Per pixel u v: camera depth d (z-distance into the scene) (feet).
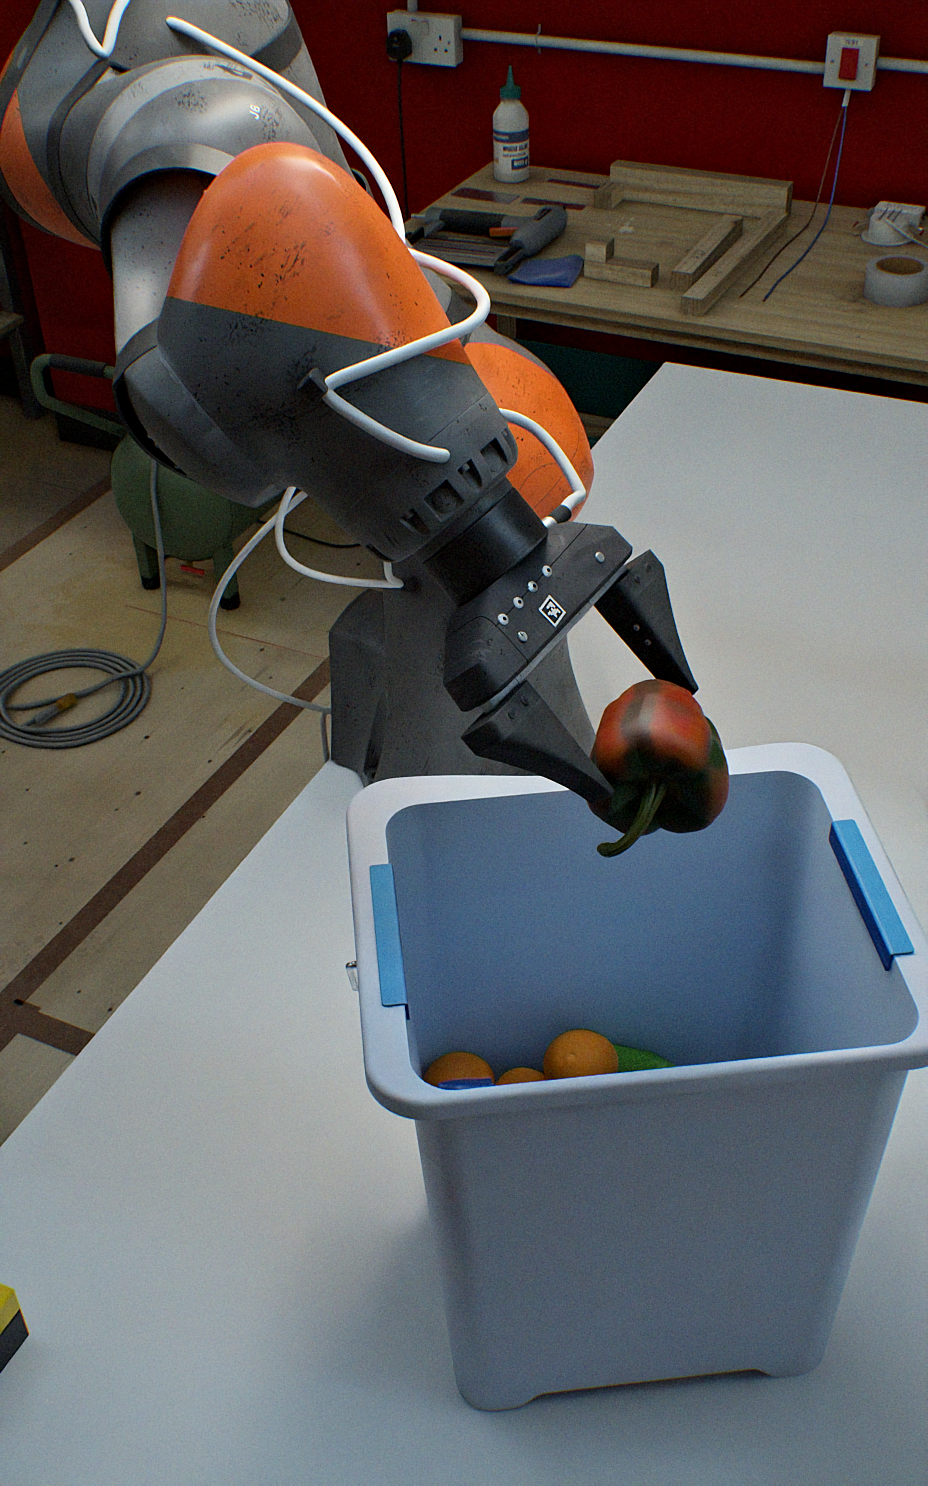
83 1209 3.966
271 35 3.516
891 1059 2.838
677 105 9.880
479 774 4.924
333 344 2.511
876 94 9.319
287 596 11.250
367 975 3.022
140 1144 4.118
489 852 3.502
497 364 4.152
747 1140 2.970
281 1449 3.461
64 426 13.137
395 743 5.016
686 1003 3.802
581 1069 3.602
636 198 9.871
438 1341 3.651
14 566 11.693
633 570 2.892
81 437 13.121
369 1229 3.893
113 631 10.974
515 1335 3.318
